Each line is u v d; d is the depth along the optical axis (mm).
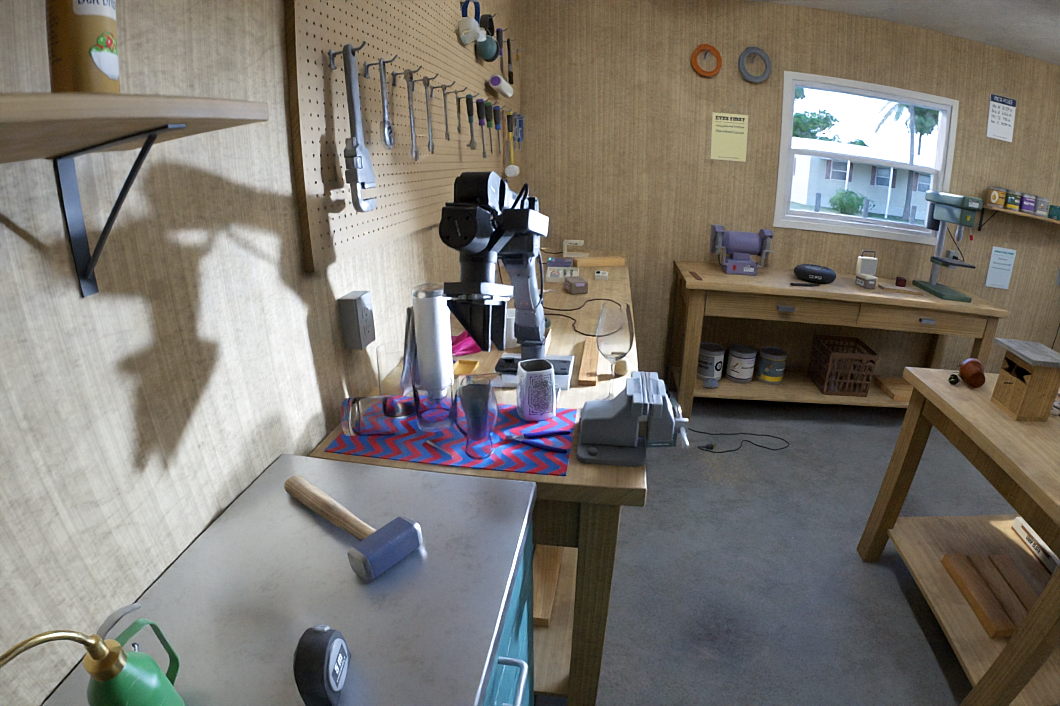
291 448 891
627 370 1274
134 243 511
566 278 2093
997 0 1522
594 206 2987
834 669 1342
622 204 2955
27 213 363
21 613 355
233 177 674
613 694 1351
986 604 1231
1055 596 784
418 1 1190
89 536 456
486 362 1378
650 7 2457
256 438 786
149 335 551
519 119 2515
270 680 443
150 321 550
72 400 440
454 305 811
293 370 889
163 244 558
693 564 1852
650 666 1438
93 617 448
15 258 357
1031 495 891
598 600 1014
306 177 835
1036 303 2653
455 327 1661
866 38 2287
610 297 2000
